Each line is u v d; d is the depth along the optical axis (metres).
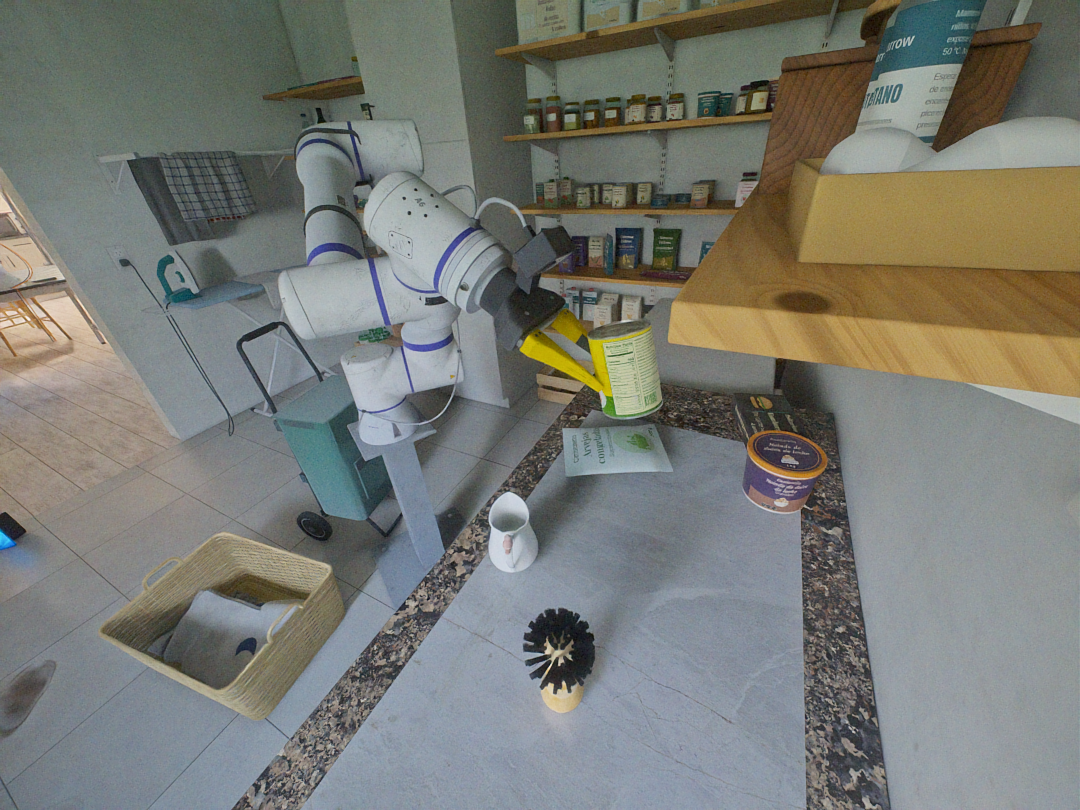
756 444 0.740
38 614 1.650
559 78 2.138
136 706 1.341
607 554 0.681
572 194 2.289
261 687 1.243
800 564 0.644
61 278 3.347
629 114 1.834
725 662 0.530
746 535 0.697
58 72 1.931
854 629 0.557
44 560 1.886
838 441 0.895
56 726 1.305
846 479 0.782
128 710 1.332
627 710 0.491
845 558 0.650
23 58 1.837
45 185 1.962
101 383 3.503
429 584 0.654
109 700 1.361
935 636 0.400
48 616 1.640
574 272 2.333
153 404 2.562
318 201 0.697
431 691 0.521
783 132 0.485
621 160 2.195
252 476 2.317
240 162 2.644
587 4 1.765
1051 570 0.286
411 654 0.563
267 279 2.629
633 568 0.656
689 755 0.452
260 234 2.830
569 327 0.539
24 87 1.855
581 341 0.540
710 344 0.194
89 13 1.978
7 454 2.654
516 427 2.577
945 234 0.205
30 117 1.885
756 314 0.178
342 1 2.460
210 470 2.387
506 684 0.523
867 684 0.501
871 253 0.221
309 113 2.959
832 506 0.742
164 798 1.138
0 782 1.191
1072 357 0.139
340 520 1.991
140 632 1.417
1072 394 0.144
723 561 0.657
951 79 0.320
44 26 1.870
